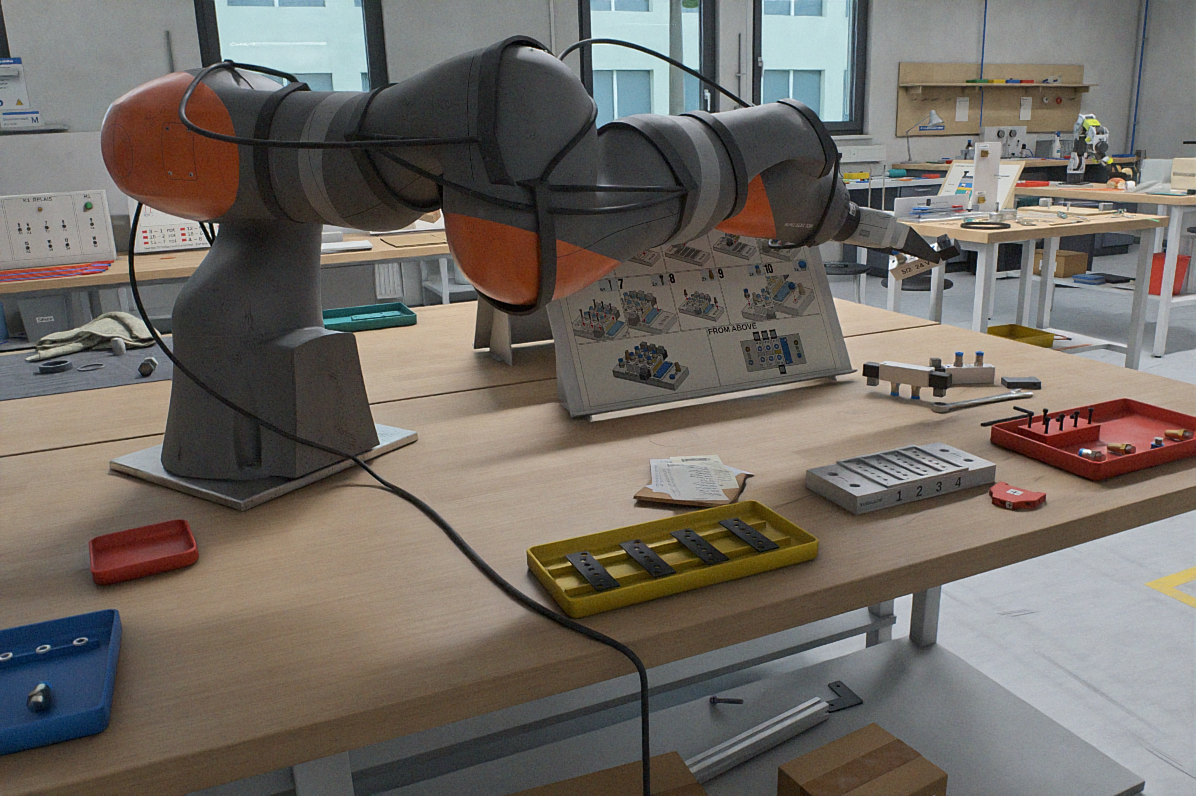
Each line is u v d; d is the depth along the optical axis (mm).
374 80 6216
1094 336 5299
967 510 891
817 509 908
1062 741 1512
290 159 869
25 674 655
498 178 744
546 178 744
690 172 894
